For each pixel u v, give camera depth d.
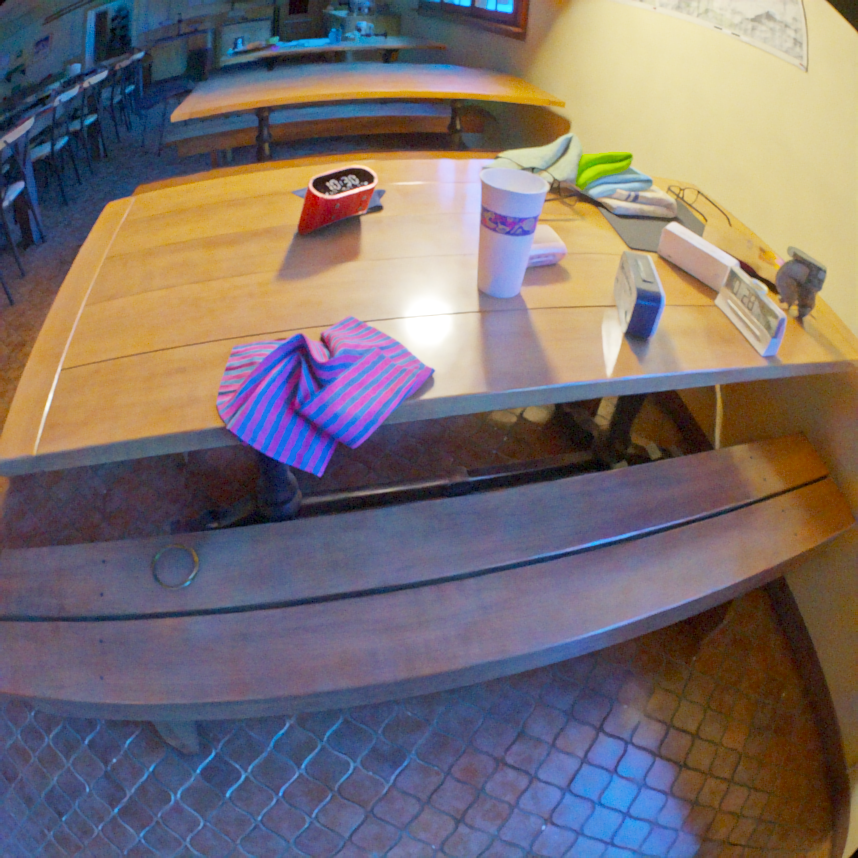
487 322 0.718
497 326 0.713
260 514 1.267
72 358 0.639
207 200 0.969
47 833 0.687
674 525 0.885
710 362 0.705
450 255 0.832
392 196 0.980
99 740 0.924
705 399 1.531
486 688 1.118
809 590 1.103
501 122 2.608
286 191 0.990
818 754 0.899
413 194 0.992
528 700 1.099
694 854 0.786
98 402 0.587
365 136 3.475
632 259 0.728
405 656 0.715
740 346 0.743
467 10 2.530
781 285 0.834
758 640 1.176
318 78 1.899
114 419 0.570
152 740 0.956
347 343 0.614
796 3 0.523
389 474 1.501
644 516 0.888
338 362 0.588
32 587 0.709
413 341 0.681
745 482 0.949
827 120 0.733
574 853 0.838
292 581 0.780
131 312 0.708
